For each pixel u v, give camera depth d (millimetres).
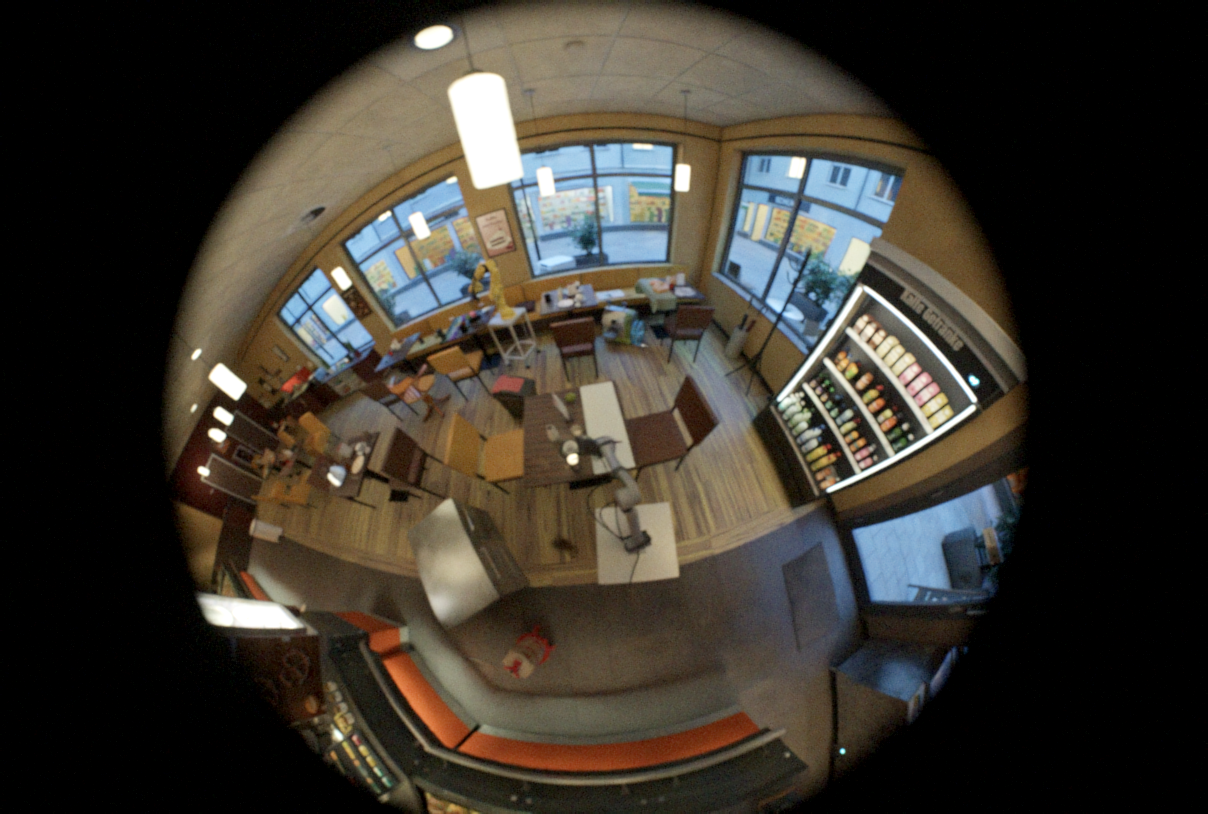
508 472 1519
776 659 802
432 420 2501
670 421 1638
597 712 791
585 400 1457
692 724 609
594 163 1613
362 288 2001
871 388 871
